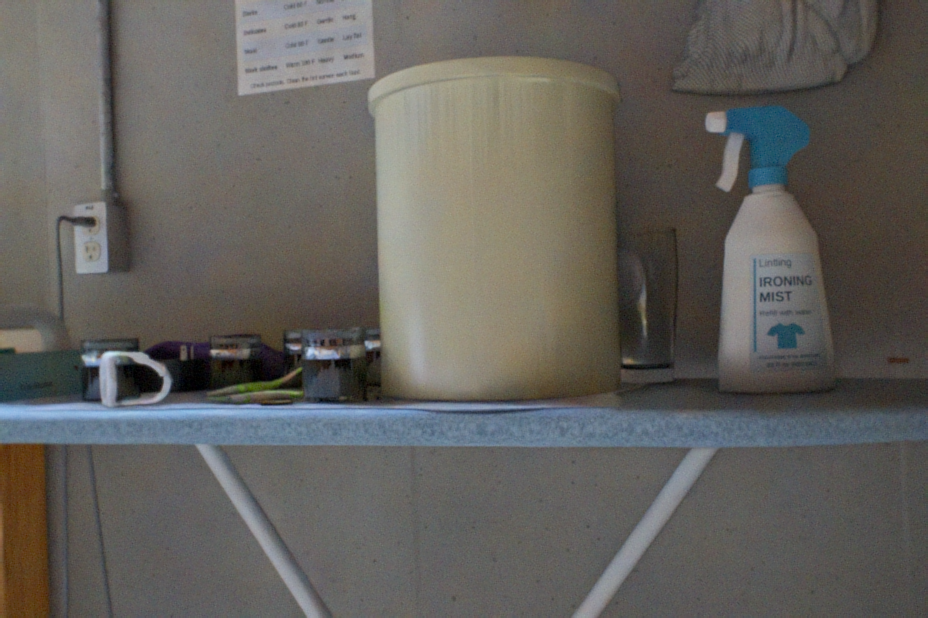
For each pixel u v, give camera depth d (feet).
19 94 4.609
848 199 3.401
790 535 3.463
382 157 2.816
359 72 4.018
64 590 4.072
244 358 3.385
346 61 4.038
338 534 4.054
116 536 4.424
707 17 3.341
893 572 3.352
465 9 3.869
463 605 3.871
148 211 4.367
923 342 3.321
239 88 4.207
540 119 2.596
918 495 3.326
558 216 2.612
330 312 4.066
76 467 4.498
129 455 4.400
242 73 4.202
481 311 2.577
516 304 2.574
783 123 2.602
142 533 4.377
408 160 2.686
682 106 3.589
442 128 2.614
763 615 3.494
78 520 4.494
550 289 2.597
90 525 4.472
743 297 2.558
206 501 4.266
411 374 2.687
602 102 2.754
